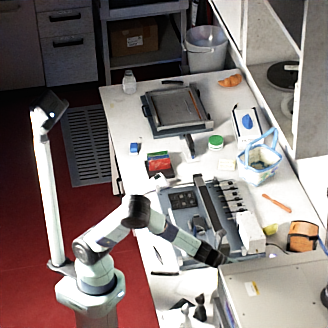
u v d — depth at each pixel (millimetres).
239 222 3485
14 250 4651
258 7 3037
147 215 2862
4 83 5721
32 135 5523
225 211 3643
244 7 3069
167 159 3886
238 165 3812
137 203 2856
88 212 4879
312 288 2719
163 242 3543
